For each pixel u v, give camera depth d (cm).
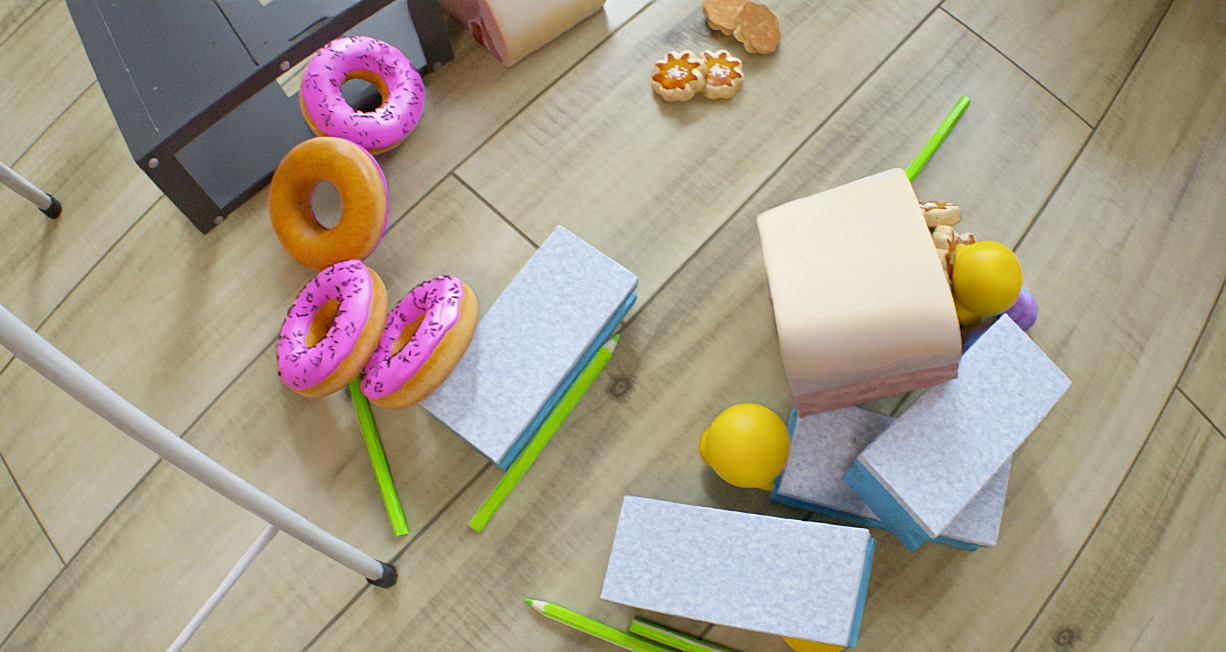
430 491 59.1
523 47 68.4
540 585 56.8
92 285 64.6
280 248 65.5
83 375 32.0
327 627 55.6
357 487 59.1
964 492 48.9
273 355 62.5
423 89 67.3
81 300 64.2
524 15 66.0
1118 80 71.5
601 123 69.0
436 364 53.6
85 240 66.1
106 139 69.7
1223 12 75.8
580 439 60.3
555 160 67.9
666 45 71.8
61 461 59.3
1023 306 59.9
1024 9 74.1
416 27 64.8
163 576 56.5
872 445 50.2
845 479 53.4
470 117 69.4
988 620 55.4
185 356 62.4
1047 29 73.3
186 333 63.1
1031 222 66.1
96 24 58.8
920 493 48.8
